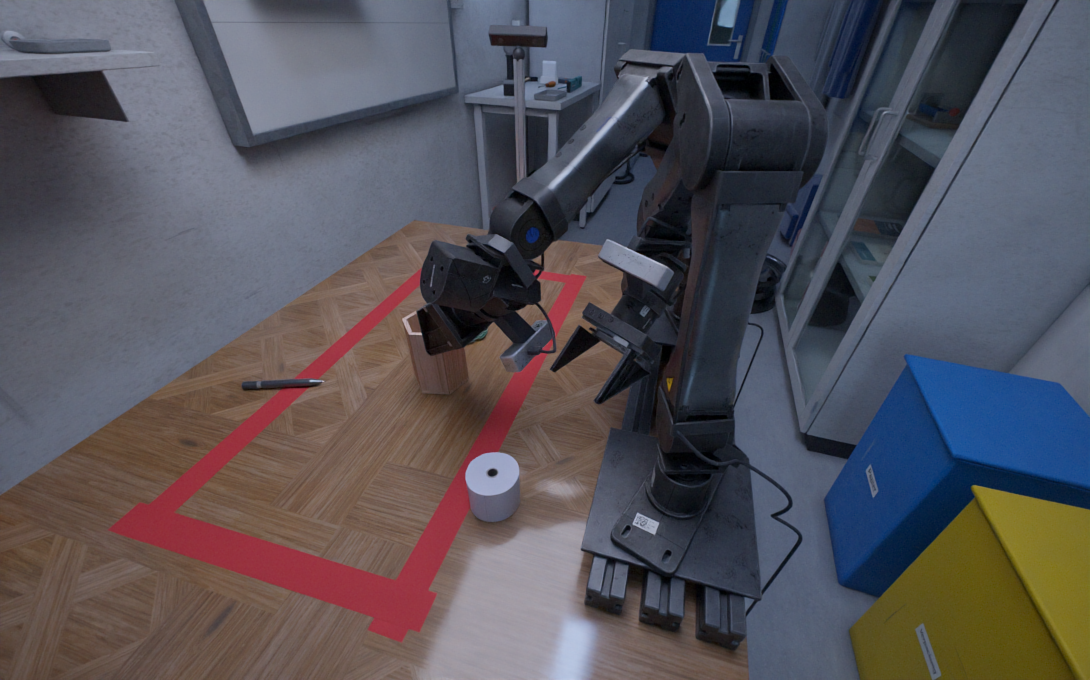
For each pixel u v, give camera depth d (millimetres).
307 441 633
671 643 438
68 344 876
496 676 413
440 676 412
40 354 838
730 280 359
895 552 1036
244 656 421
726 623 424
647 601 431
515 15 2463
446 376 693
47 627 436
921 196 1059
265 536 517
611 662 424
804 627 1100
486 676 413
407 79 1620
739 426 1645
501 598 468
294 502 554
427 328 617
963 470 837
